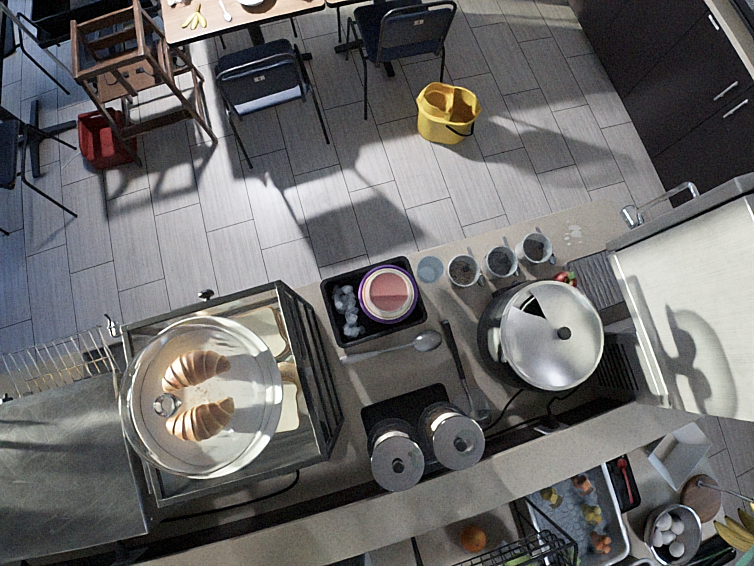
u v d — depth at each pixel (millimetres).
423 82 2525
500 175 2404
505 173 2409
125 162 2307
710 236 656
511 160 2430
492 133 2465
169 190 2298
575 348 965
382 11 2091
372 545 905
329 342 1220
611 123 2527
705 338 723
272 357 680
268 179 2336
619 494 1139
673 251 752
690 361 777
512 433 1165
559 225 1335
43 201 2252
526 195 2383
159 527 1080
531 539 1117
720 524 988
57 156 2319
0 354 2044
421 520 922
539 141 2469
